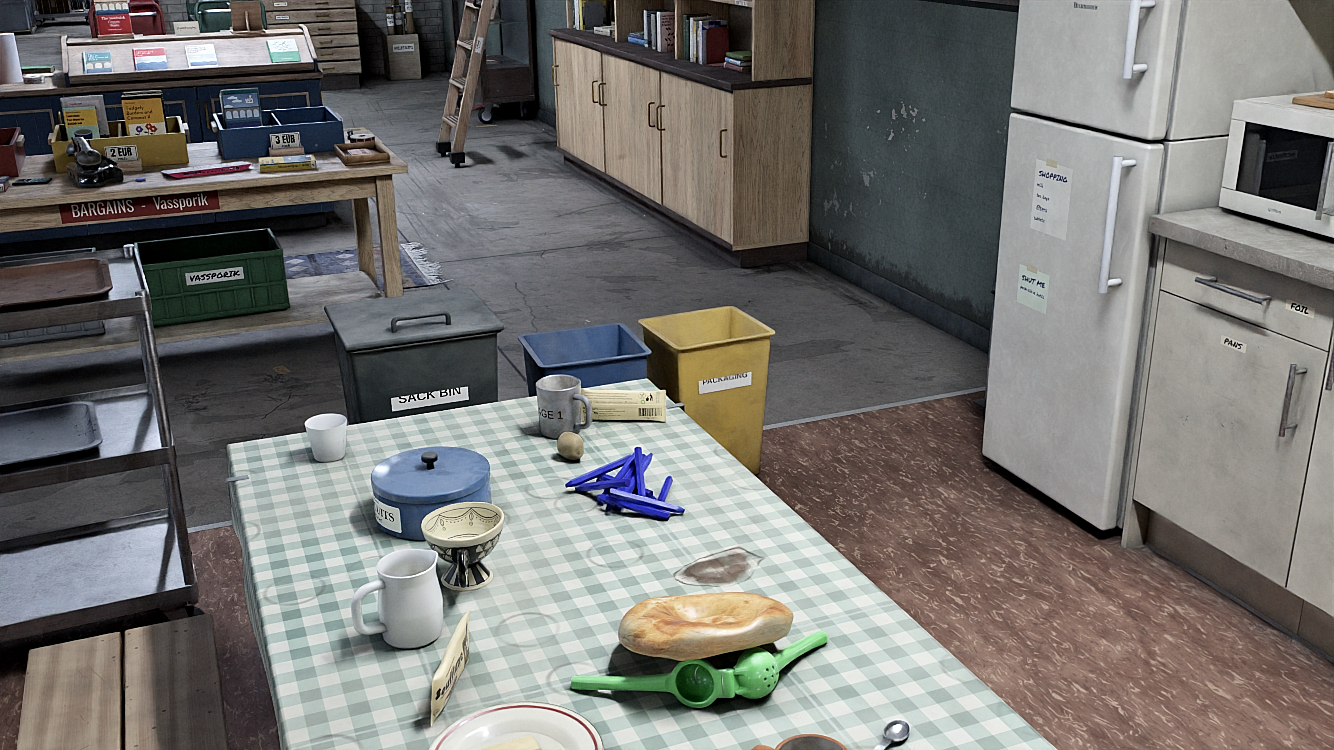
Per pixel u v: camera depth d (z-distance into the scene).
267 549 1.887
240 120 4.771
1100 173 3.186
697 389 3.635
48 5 17.807
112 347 4.458
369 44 12.456
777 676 1.508
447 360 3.259
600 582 1.782
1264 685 2.797
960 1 4.665
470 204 7.264
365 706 1.517
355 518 1.977
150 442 2.887
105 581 2.997
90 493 3.791
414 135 9.385
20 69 6.282
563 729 1.446
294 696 1.539
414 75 12.264
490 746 1.421
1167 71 2.964
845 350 4.869
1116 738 2.630
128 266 2.983
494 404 2.410
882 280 5.447
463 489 1.897
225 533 3.536
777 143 5.812
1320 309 2.688
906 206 5.207
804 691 1.532
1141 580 3.225
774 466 3.894
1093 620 3.053
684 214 6.420
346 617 1.705
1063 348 3.420
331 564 1.841
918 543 3.423
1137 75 3.018
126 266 2.983
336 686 1.557
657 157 6.625
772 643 1.631
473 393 3.321
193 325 4.641
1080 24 3.175
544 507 2.002
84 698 2.051
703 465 2.140
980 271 4.793
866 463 3.905
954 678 1.553
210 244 4.930
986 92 4.599
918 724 1.469
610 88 7.176
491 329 3.258
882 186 5.359
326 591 1.770
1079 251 3.302
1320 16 3.083
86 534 3.221
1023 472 3.670
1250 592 3.075
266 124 5.039
